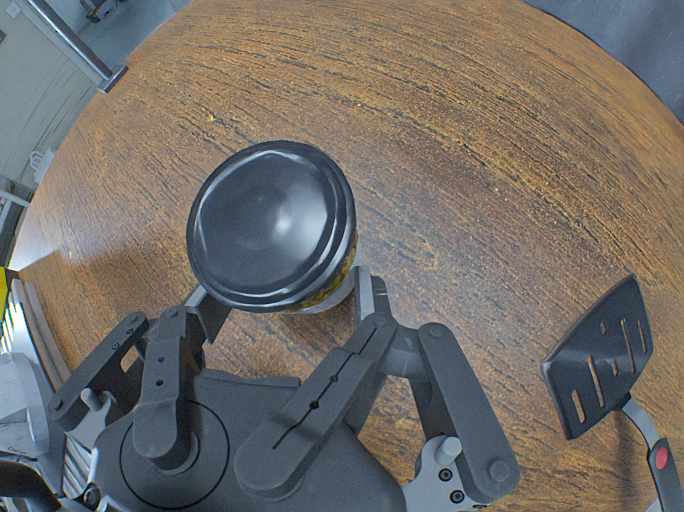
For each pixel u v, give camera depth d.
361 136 0.194
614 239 0.149
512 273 0.158
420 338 0.080
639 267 0.138
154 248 0.197
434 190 0.177
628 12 0.107
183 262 0.190
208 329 0.105
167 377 0.059
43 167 1.069
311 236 0.088
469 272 0.162
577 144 0.171
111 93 0.286
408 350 0.082
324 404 0.055
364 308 0.096
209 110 0.226
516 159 0.175
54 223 0.239
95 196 0.229
